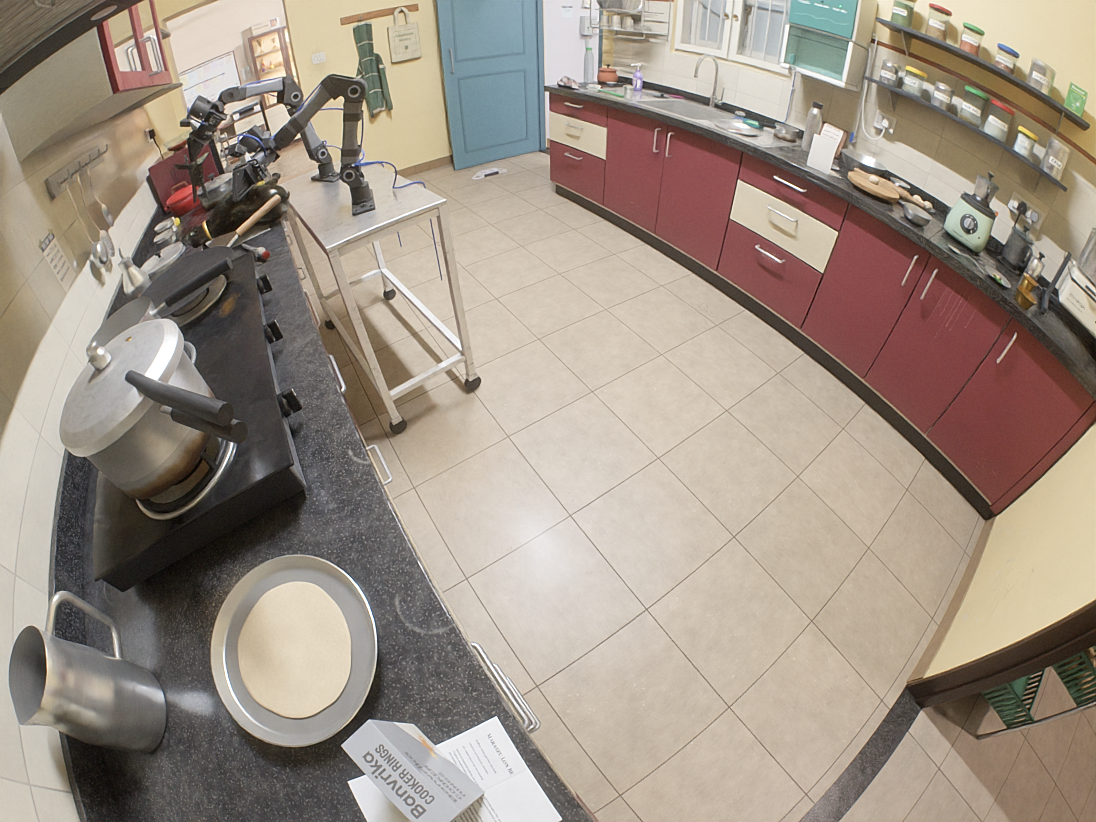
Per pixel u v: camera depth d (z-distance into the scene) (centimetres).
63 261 58.6
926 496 142.8
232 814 26.7
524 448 163.8
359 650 39.4
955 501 139.6
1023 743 67.6
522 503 149.3
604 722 104.1
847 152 156.7
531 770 34.0
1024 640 56.3
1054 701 71.9
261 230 109.9
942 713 88.1
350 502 53.1
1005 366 103.6
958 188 122.9
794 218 162.2
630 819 85.4
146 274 84.0
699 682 109.7
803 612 120.1
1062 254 88.8
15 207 37.0
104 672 26.0
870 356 160.0
